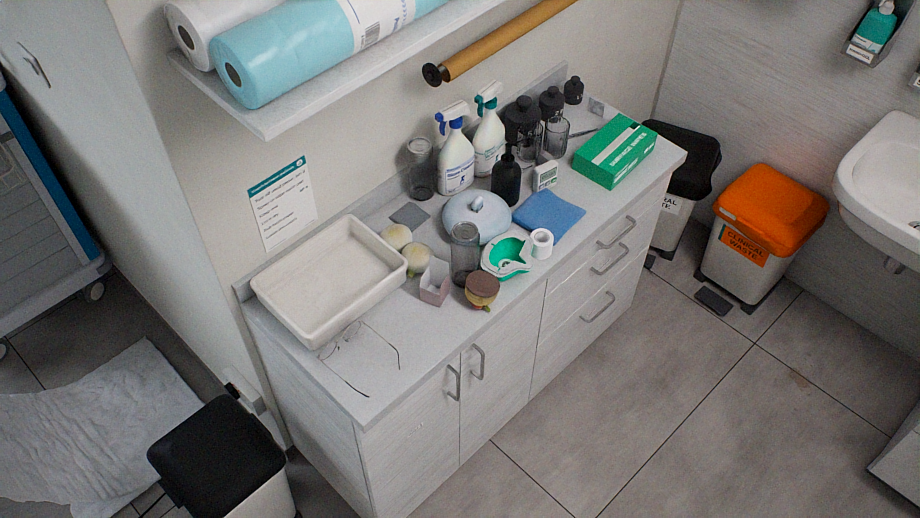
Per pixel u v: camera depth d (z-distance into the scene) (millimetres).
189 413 2552
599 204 1988
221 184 1551
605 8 2256
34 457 2257
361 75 1255
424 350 1718
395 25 1270
